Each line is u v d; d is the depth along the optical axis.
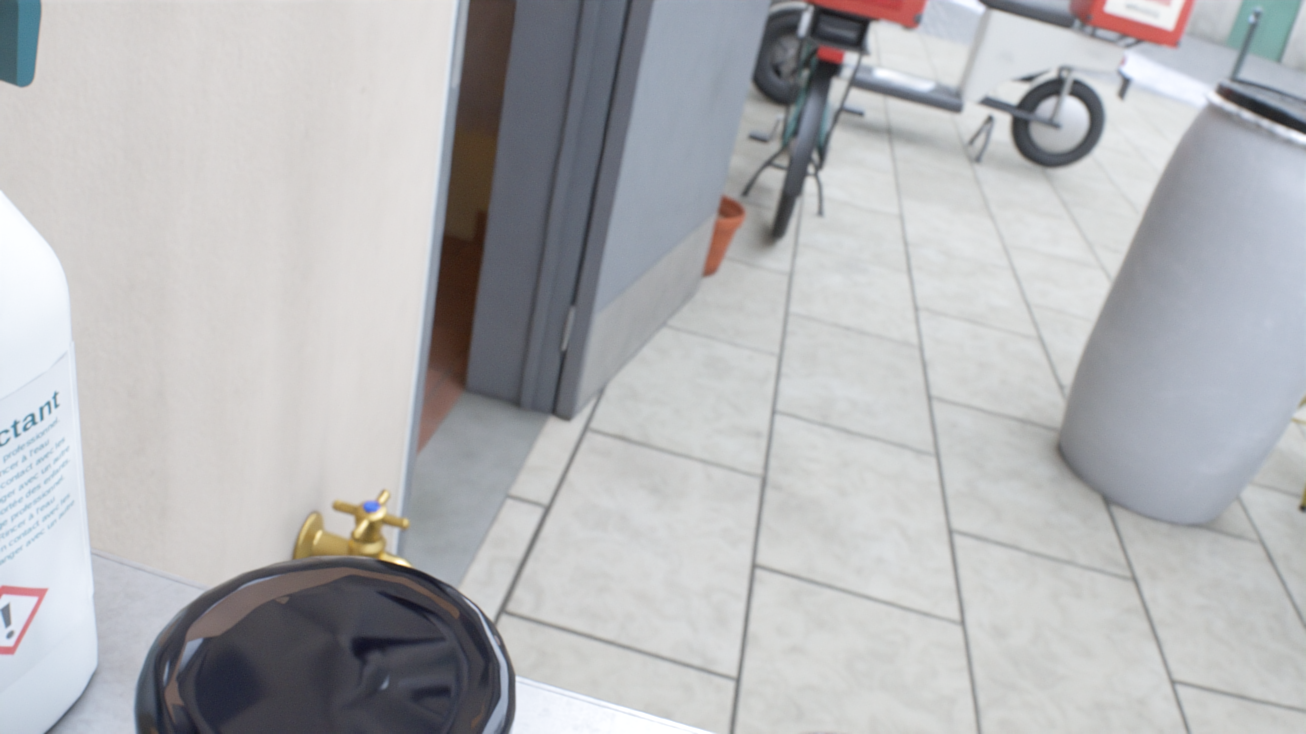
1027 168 5.255
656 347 2.636
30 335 0.263
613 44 1.873
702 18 2.121
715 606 1.810
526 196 2.030
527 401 2.224
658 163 2.177
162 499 0.651
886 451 2.420
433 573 1.732
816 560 1.990
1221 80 2.185
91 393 0.543
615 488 2.056
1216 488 2.323
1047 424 2.722
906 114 5.788
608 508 1.993
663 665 1.659
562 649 1.642
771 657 1.729
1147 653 1.951
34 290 0.262
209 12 0.559
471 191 2.908
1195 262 2.160
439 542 1.803
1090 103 5.050
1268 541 2.425
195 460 0.683
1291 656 2.028
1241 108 2.082
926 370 2.866
